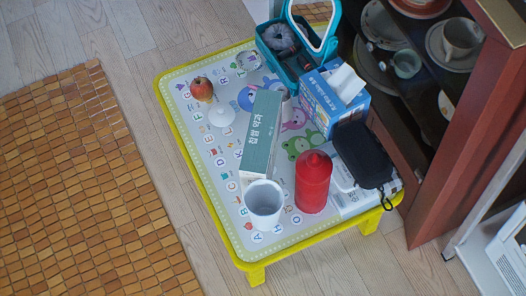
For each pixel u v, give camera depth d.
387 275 1.778
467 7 1.092
